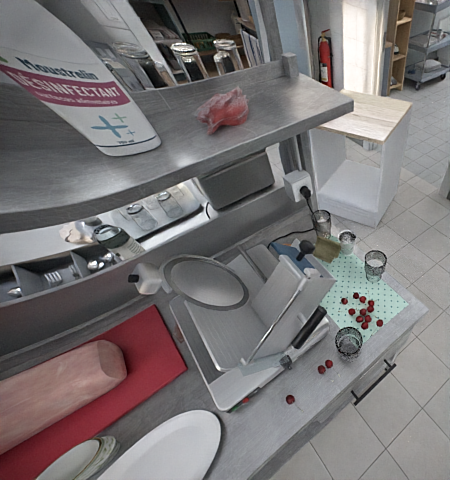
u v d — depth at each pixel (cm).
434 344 175.0
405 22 342.3
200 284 77.1
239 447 70.0
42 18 42.9
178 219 120.6
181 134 57.7
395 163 219.0
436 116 360.5
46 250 111.1
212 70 472.6
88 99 46.4
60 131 56.1
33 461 72.1
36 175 47.8
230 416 74.2
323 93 69.0
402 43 368.8
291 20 230.1
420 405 154.2
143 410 75.8
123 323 89.8
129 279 66.4
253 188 127.6
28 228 44.4
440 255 218.9
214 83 67.0
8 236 115.2
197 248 101.5
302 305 64.3
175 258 80.5
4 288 100.7
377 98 204.2
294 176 98.8
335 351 84.4
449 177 244.0
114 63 206.0
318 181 229.9
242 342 68.4
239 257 96.8
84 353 74.3
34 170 48.6
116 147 51.2
